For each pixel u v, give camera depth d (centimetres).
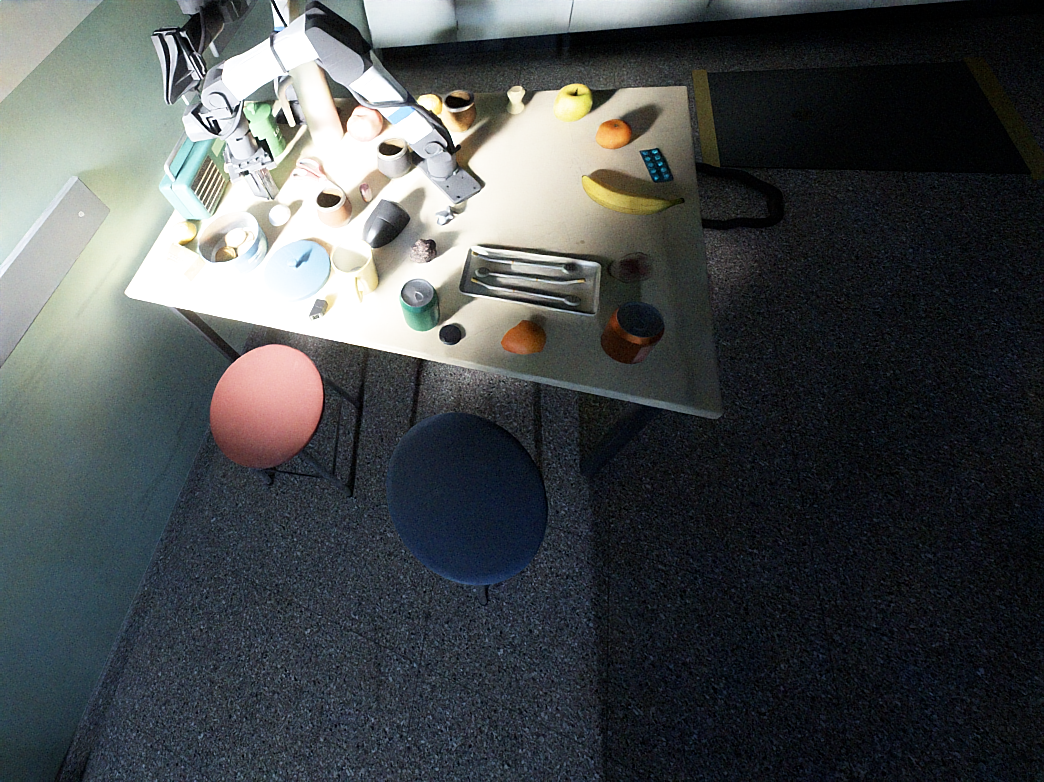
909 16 175.3
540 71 221.7
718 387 65.4
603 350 72.6
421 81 244.2
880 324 124.8
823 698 92.1
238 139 93.7
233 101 85.2
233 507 146.7
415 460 97.3
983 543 97.6
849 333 125.6
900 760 85.5
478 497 90.3
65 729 114.6
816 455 113.3
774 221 146.0
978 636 91.0
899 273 130.3
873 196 144.3
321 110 111.3
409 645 115.1
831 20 184.0
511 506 87.8
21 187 89.5
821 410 118.0
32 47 88.4
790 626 98.8
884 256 133.8
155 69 116.7
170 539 141.6
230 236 109.3
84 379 107.9
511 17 215.6
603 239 83.4
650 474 120.6
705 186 162.7
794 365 125.1
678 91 97.8
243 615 129.0
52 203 94.5
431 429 99.8
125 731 121.8
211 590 135.0
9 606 97.2
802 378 122.9
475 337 79.9
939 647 91.6
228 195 121.5
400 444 100.2
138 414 125.1
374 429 147.8
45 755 110.0
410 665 112.9
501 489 89.9
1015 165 137.1
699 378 66.7
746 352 130.1
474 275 86.4
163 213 125.1
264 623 126.5
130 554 128.5
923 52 168.0
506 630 111.5
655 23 198.2
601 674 102.8
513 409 139.3
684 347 69.6
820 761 88.0
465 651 111.4
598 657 104.4
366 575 126.0
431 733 105.2
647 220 83.1
